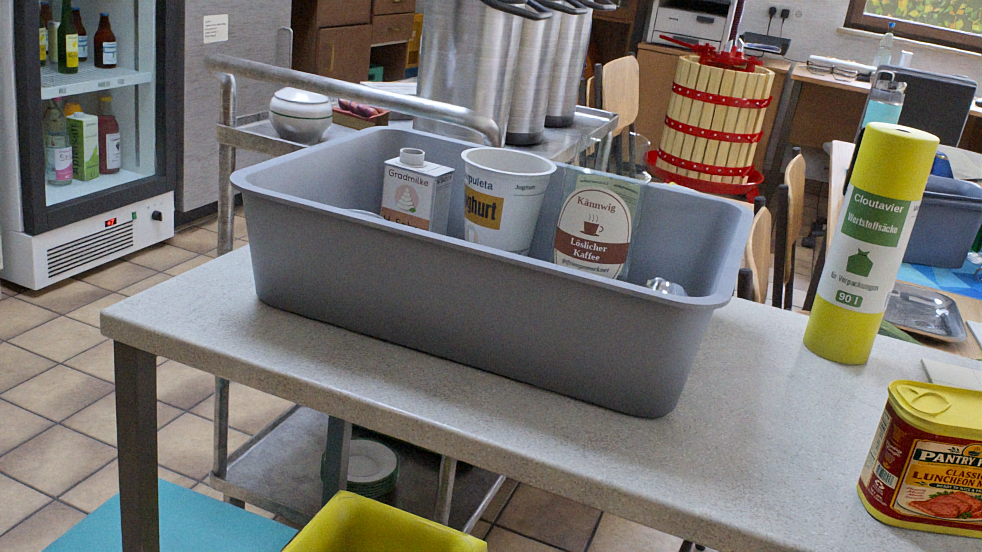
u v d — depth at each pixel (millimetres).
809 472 609
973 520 551
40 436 1905
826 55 4784
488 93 1283
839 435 665
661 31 4897
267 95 3327
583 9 1453
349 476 1528
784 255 1632
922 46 4539
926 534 556
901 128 750
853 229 755
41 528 1637
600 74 2206
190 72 2882
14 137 2338
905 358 821
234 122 1299
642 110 4758
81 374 2168
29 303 2480
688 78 3636
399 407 614
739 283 1130
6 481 1746
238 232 3219
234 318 708
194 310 712
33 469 1796
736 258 685
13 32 2239
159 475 1843
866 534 549
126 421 728
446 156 930
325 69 3705
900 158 718
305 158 795
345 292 695
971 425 535
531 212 823
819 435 660
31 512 1673
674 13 4590
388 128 937
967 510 548
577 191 771
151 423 741
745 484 584
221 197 1336
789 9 4772
